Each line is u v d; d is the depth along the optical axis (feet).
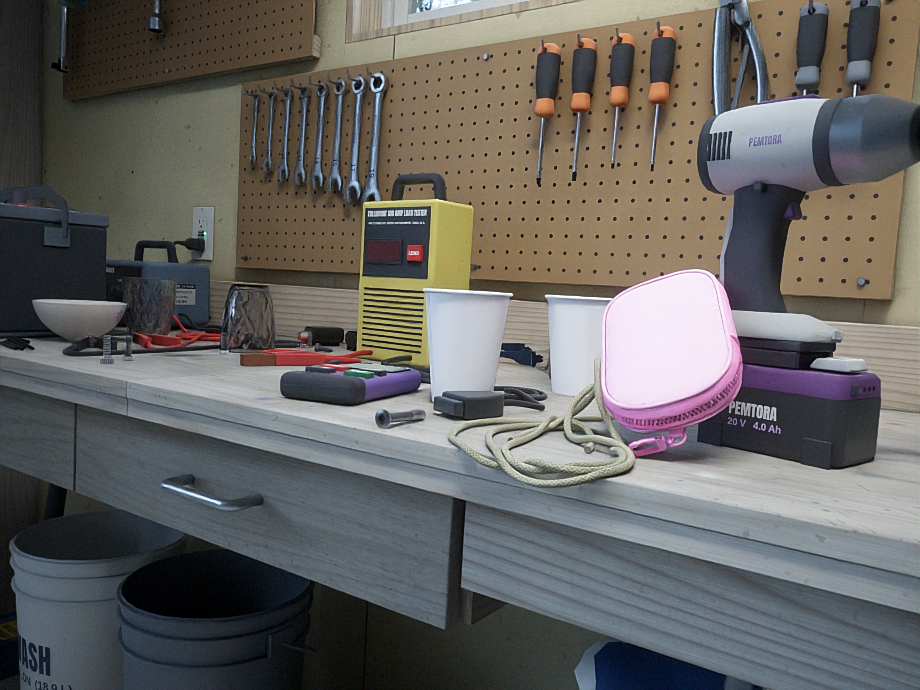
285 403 2.324
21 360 3.023
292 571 2.413
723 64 3.206
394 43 4.427
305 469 2.363
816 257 3.107
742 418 1.986
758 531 1.435
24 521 6.899
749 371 1.973
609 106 3.593
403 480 1.934
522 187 3.877
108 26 5.922
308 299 4.798
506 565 1.954
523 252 3.887
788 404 1.892
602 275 3.645
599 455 1.832
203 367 3.089
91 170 6.277
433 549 2.087
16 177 6.569
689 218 3.397
